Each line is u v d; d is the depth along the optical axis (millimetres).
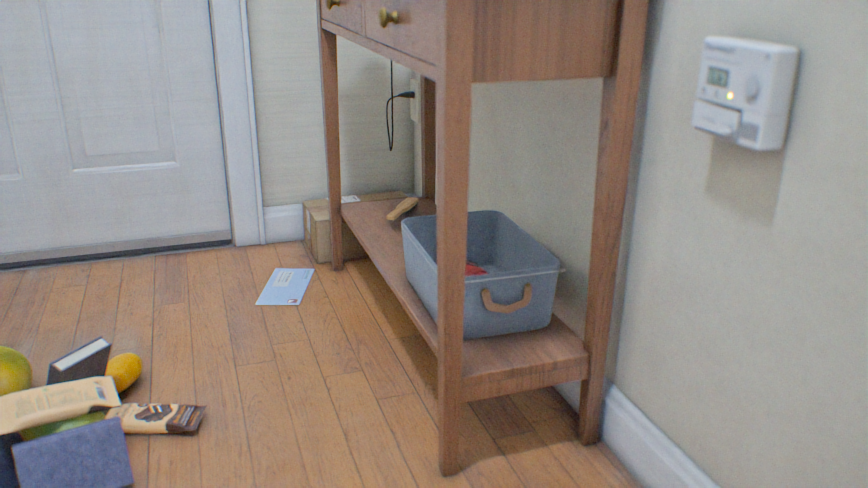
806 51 814
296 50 2053
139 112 1977
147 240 2094
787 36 837
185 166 2063
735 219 950
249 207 2143
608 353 1294
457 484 1204
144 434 1322
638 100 1124
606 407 1287
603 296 1194
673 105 1045
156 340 1644
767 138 841
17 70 1848
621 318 1240
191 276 1971
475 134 1775
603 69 1065
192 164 2068
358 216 1883
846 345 806
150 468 1235
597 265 1178
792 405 892
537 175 1481
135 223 2072
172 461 1253
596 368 1245
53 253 2022
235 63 1994
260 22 1997
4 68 1837
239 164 2091
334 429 1341
